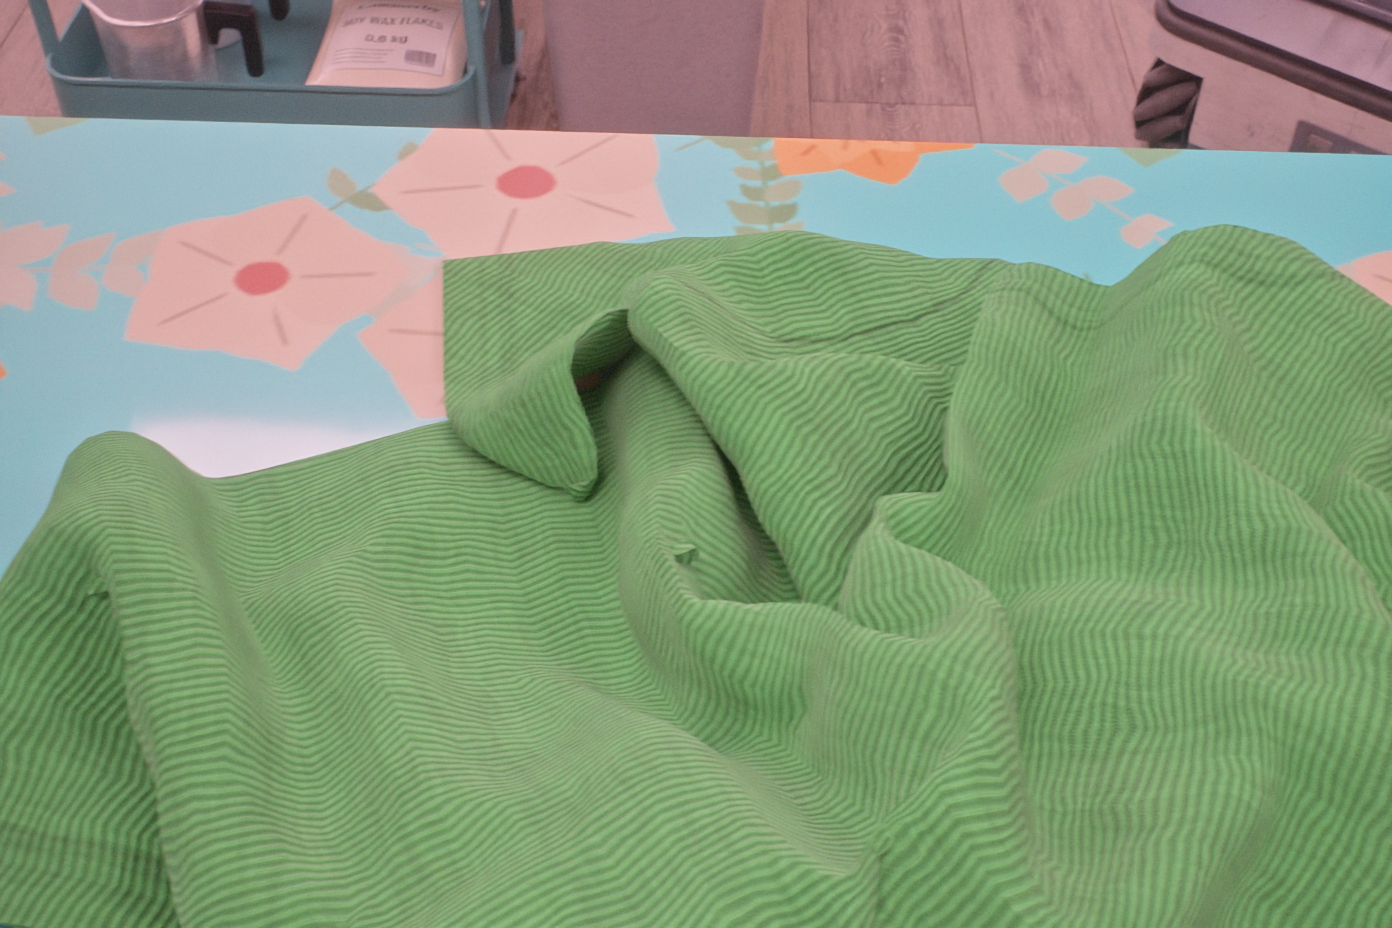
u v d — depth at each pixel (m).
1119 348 0.402
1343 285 0.418
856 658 0.300
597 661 0.361
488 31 1.664
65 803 0.323
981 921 0.267
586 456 0.390
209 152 0.505
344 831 0.304
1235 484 0.343
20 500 0.398
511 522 0.392
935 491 0.389
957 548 0.362
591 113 1.574
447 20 1.690
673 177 0.500
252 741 0.311
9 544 0.388
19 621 0.335
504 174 0.500
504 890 0.274
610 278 0.457
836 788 0.303
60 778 0.326
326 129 0.515
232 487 0.398
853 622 0.324
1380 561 0.354
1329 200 0.499
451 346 0.437
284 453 0.412
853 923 0.263
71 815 0.321
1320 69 1.620
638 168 0.503
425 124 1.563
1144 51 1.998
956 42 2.004
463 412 0.408
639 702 0.346
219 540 0.375
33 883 0.312
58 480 0.372
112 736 0.335
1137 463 0.357
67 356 0.436
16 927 0.318
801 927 0.263
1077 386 0.406
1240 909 0.291
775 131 1.857
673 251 0.462
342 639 0.341
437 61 1.634
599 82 1.548
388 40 1.648
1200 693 0.307
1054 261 0.475
